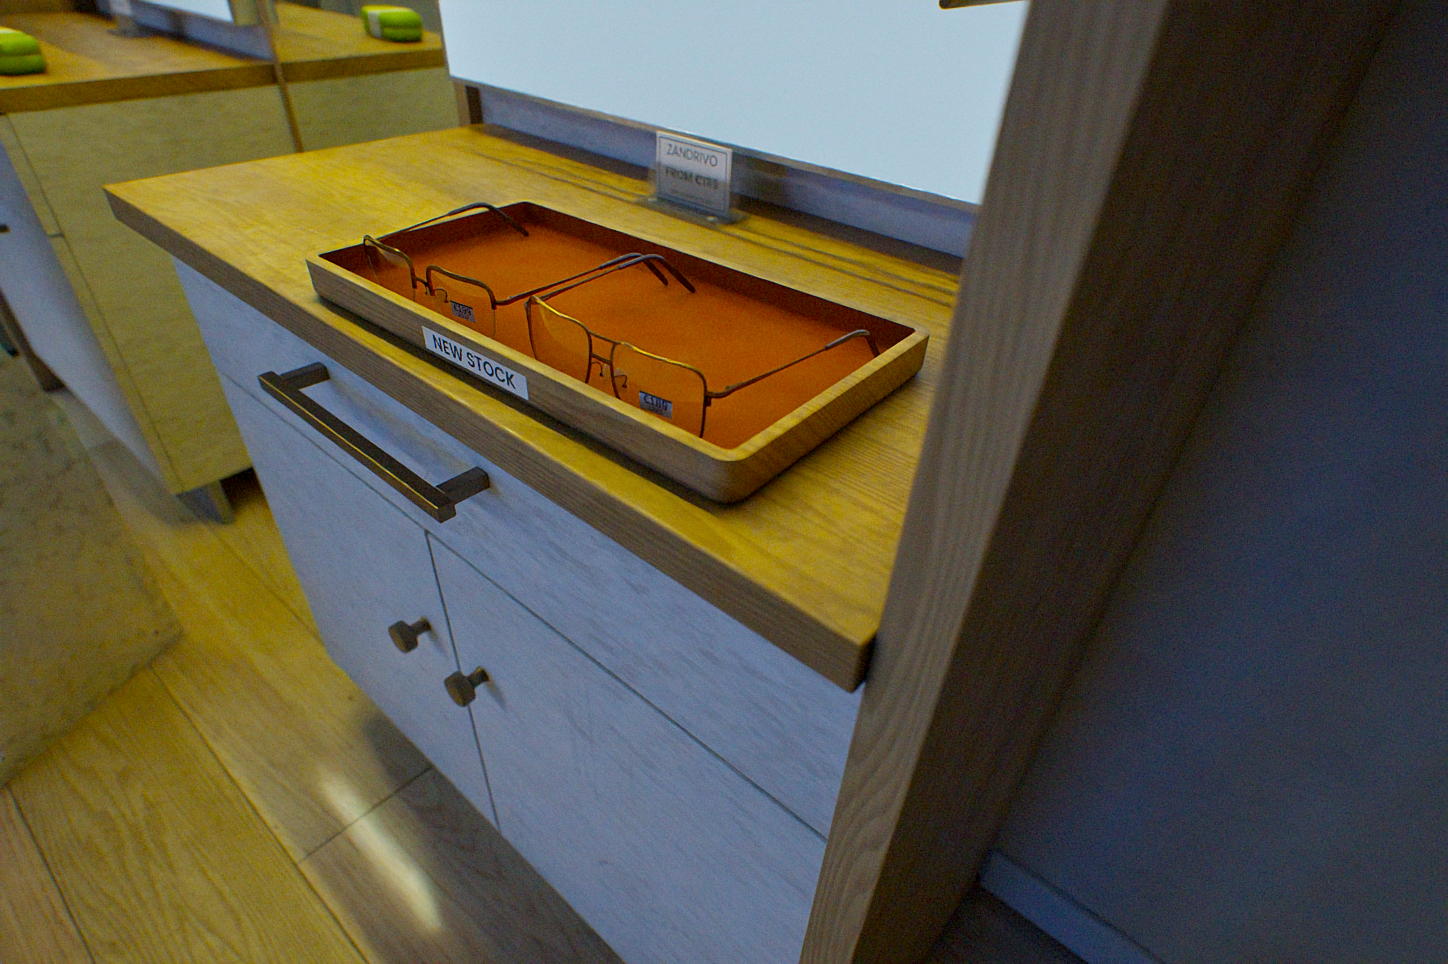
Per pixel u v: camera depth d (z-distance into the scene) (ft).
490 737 2.503
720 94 2.147
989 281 0.674
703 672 1.432
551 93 2.579
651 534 1.159
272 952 2.929
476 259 1.876
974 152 1.769
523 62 2.602
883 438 1.337
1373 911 2.172
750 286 1.692
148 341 4.114
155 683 3.892
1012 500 0.785
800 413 1.214
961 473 0.780
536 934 3.013
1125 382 0.965
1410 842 2.020
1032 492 0.838
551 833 2.529
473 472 1.655
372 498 2.227
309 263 1.652
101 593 3.674
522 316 1.630
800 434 1.219
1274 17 0.734
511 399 1.397
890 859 1.216
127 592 3.800
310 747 3.634
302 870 3.177
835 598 1.021
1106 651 2.369
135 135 3.705
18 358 6.463
